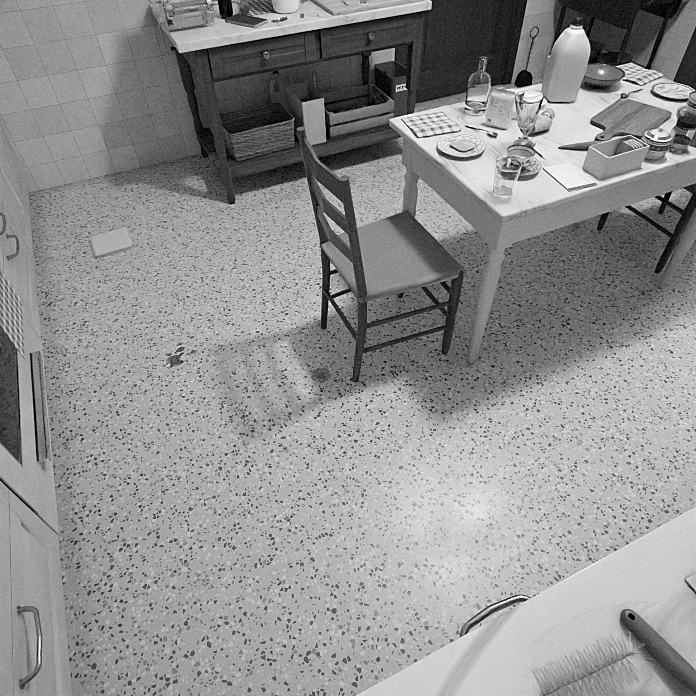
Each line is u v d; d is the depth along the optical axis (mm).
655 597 707
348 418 1994
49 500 1629
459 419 1981
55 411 2043
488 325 2311
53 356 2238
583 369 2133
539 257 2622
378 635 1493
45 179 3118
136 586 1596
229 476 1840
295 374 2145
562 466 1840
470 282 2506
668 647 650
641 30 3644
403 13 2645
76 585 1602
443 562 1626
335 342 2260
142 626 1521
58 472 1864
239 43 2438
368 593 1569
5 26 2576
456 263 1881
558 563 1617
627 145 1667
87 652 1478
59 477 1850
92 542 1691
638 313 2343
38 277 2595
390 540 1676
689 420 1958
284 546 1670
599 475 1814
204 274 2585
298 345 2253
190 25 2454
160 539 1693
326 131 3160
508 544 1660
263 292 2487
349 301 2433
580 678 619
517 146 1699
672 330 2269
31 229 2693
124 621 1531
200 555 1656
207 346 2259
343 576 1604
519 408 2010
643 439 1907
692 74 3148
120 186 3155
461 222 2837
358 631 1501
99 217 2937
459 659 662
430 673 653
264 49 2502
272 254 2681
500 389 2073
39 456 1649
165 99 3103
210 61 2437
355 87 3289
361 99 3358
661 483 1790
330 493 1789
